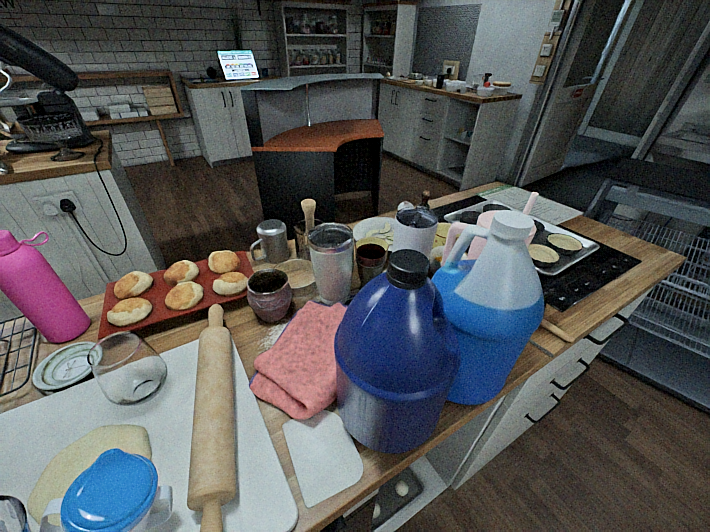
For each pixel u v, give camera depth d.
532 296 0.383
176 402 0.487
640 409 1.466
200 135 3.875
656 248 0.884
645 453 1.311
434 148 3.585
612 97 4.968
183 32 3.524
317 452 0.442
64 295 0.563
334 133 2.410
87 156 1.442
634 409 1.465
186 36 3.556
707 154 1.935
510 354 0.419
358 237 0.878
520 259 0.374
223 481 0.362
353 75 2.513
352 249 0.605
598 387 1.555
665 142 2.076
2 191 1.286
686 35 4.125
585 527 1.111
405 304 0.303
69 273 1.576
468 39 3.505
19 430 0.450
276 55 4.117
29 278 0.506
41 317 0.544
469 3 3.372
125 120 3.452
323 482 0.413
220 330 0.540
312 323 0.598
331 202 2.377
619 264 0.813
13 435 0.445
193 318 0.645
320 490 0.405
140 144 3.876
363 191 3.421
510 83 3.040
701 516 1.142
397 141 4.094
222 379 0.467
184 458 0.424
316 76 2.421
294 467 0.426
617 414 1.445
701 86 2.097
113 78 3.431
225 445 0.396
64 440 0.440
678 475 1.247
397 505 1.074
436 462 1.134
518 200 1.119
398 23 3.862
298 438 0.457
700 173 1.597
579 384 1.566
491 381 0.457
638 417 1.435
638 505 1.166
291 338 0.566
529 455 1.299
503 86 3.036
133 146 3.851
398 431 0.372
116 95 3.521
